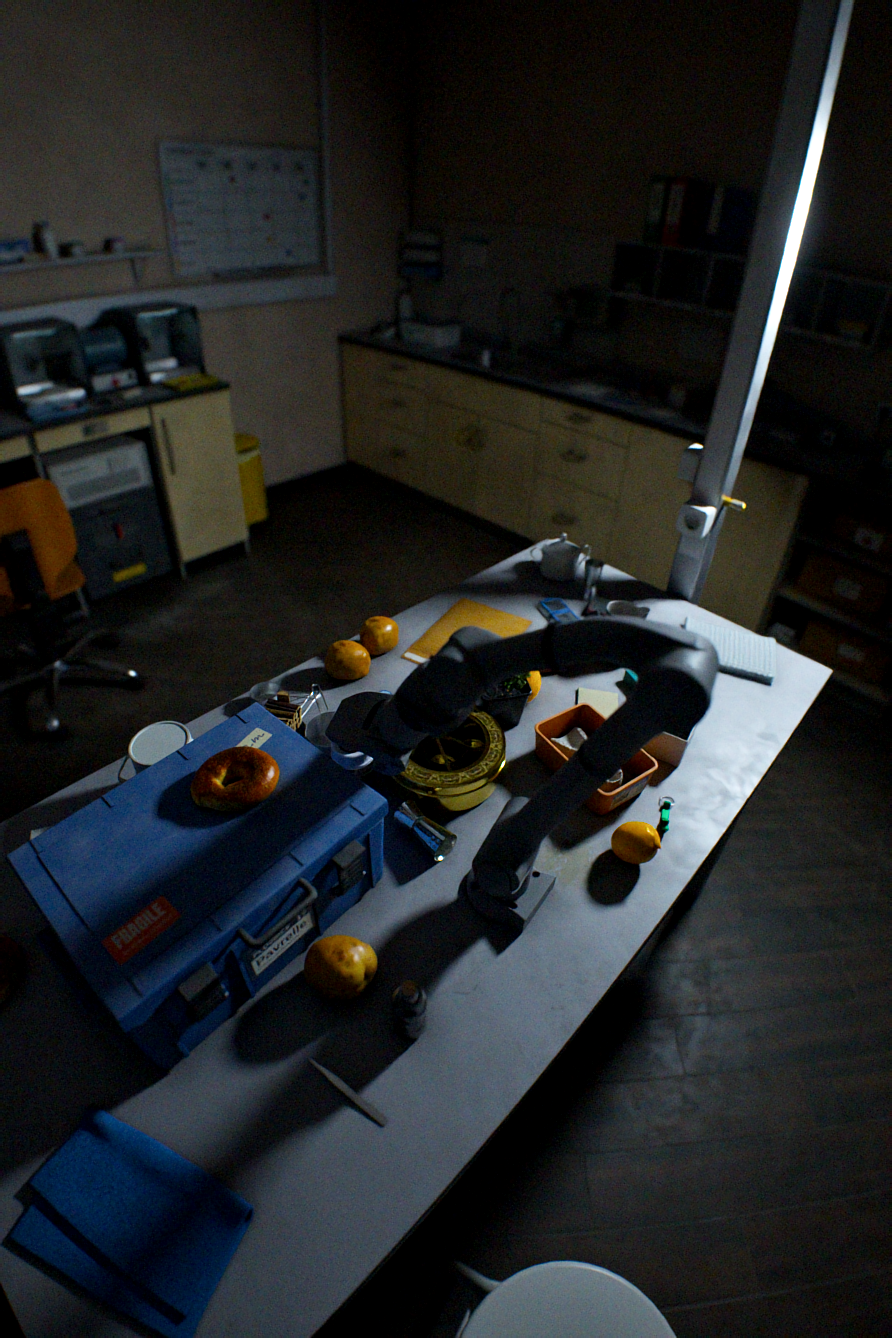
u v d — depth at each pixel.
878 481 2.149
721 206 2.306
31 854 0.667
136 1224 0.521
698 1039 1.484
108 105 2.297
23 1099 0.598
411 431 3.660
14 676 2.215
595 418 2.799
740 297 1.139
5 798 1.932
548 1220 1.170
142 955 0.588
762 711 1.195
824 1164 1.249
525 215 3.180
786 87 0.921
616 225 2.884
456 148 3.262
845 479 2.191
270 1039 0.683
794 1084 1.394
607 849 0.925
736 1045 1.472
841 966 1.643
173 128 2.528
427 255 3.586
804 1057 1.446
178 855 0.684
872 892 1.839
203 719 1.092
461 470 3.516
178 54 2.377
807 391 2.639
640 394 2.871
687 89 2.388
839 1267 1.087
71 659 2.524
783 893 1.833
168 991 0.579
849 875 1.889
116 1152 0.568
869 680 2.515
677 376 3.024
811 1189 1.210
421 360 3.341
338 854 0.723
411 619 1.376
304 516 3.696
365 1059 0.674
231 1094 0.631
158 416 2.581
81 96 2.209
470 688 0.635
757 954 1.672
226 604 2.910
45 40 2.013
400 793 0.963
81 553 2.634
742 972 1.629
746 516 2.507
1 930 0.750
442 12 2.921
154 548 2.893
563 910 0.841
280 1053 0.671
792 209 1.008
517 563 1.605
